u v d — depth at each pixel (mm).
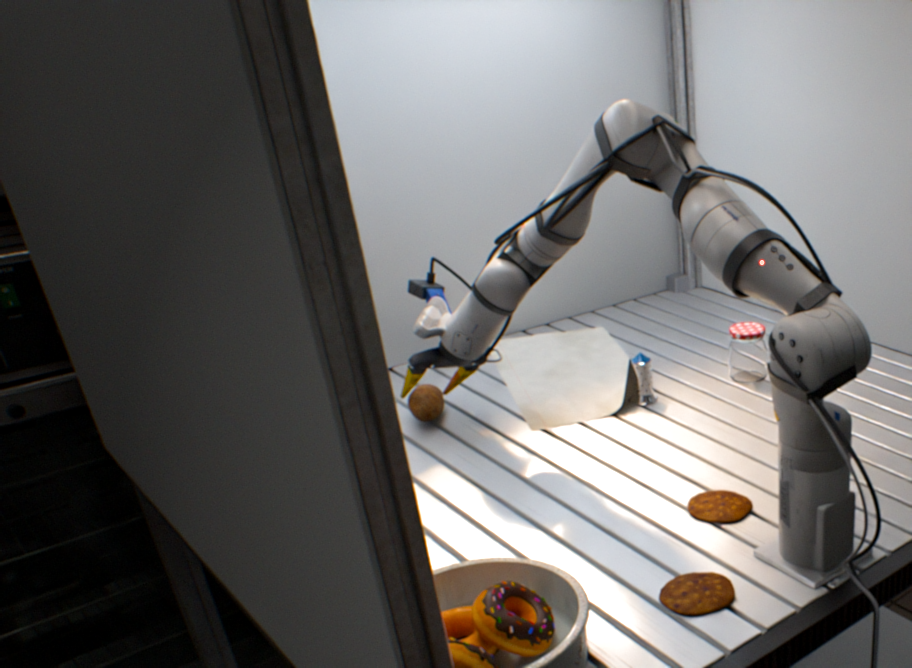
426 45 1687
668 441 1576
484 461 1508
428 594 780
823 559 1218
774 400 1163
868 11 1702
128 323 1061
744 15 1908
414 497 740
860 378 1807
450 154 1785
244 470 917
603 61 1947
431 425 1621
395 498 733
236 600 1281
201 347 867
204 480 1069
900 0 1650
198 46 603
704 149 2126
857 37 1738
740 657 1097
